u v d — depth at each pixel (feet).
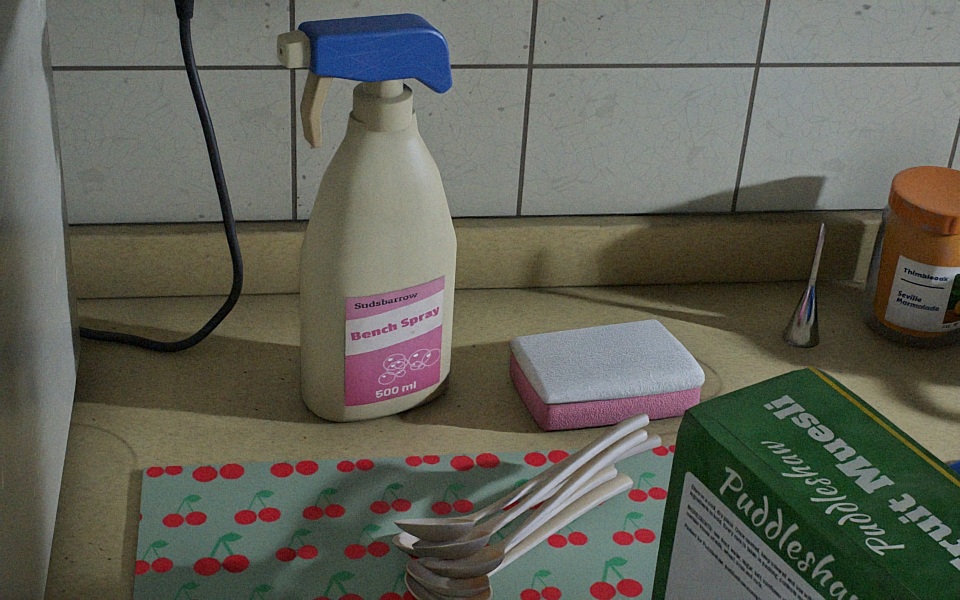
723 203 3.490
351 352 2.928
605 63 3.256
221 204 3.099
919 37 3.324
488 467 2.930
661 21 3.221
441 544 2.593
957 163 3.516
